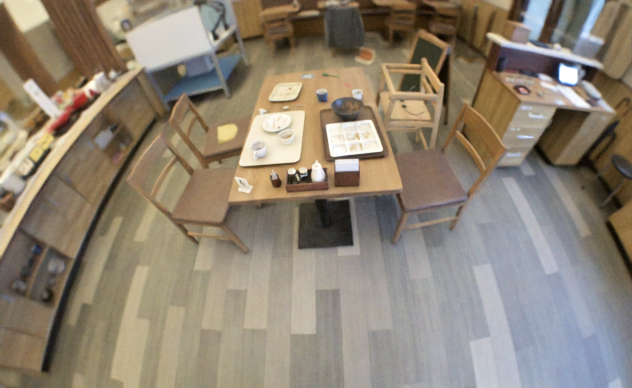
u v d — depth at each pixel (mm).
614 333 835
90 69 2113
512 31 1174
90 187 1840
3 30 1235
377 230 1615
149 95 2706
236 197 986
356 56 3406
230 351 1220
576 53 1193
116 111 2168
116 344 1228
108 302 1425
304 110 1320
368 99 1331
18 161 1155
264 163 1080
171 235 1761
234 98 2977
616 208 1368
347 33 3076
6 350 736
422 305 1278
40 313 1125
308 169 975
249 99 2896
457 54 3375
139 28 2011
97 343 1221
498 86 1409
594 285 1074
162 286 1497
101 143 2002
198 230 1765
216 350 1224
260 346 1233
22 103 3025
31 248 1213
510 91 1282
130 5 3570
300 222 1698
